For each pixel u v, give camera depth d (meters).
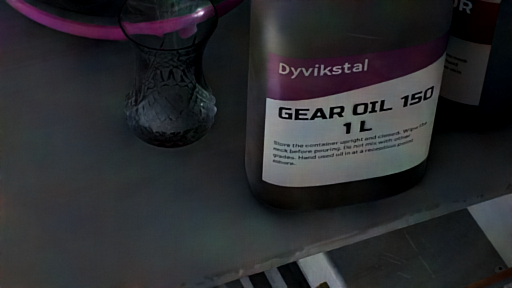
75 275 0.791
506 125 0.883
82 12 0.887
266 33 0.731
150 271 0.795
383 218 0.829
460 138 0.879
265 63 0.746
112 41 0.933
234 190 0.841
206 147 0.866
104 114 0.884
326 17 0.719
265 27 0.731
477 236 1.007
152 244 0.809
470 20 0.815
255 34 0.748
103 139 0.868
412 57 0.750
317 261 1.018
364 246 0.996
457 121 0.876
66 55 0.922
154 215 0.825
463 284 0.975
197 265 0.799
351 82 0.752
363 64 0.744
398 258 0.990
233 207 0.831
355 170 0.807
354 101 0.764
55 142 0.865
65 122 0.877
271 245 0.811
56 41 0.931
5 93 0.894
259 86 0.764
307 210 0.827
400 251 0.994
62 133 0.870
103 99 0.893
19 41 0.930
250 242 0.812
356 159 0.800
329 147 0.787
